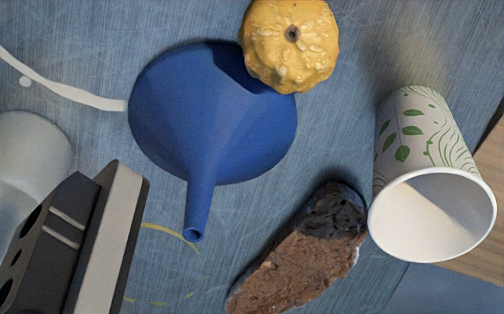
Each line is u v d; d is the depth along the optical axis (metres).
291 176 0.569
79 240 0.109
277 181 0.573
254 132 0.496
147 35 0.497
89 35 0.500
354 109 0.526
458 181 0.490
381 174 0.448
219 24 0.489
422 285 1.933
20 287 0.096
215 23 0.489
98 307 0.098
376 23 0.481
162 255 0.633
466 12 0.472
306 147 0.550
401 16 0.477
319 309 0.667
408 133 0.459
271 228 0.605
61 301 0.100
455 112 0.522
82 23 0.494
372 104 0.522
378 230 0.461
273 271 0.619
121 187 0.116
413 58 0.496
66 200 0.112
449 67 0.499
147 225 0.610
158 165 0.552
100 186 0.119
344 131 0.539
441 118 0.473
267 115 0.501
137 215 0.115
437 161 0.426
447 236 0.472
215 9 0.482
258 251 0.623
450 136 0.455
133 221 0.114
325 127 0.537
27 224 0.116
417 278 1.916
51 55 0.511
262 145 0.506
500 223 0.751
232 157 0.486
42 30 0.499
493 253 0.779
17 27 0.498
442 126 0.464
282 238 0.596
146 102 0.506
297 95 0.521
